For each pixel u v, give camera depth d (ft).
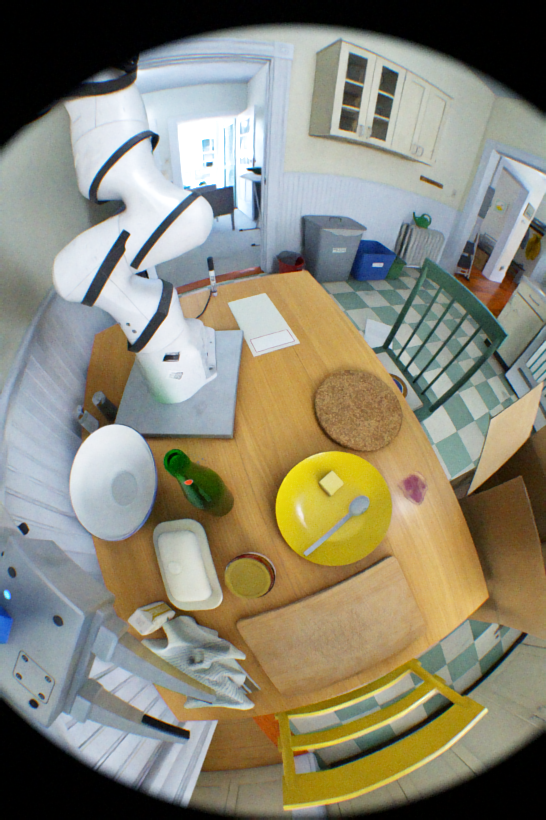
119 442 1.391
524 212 4.607
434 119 1.578
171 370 1.414
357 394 1.765
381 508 1.406
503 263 8.302
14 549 0.170
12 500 0.596
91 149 0.234
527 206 4.195
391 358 3.311
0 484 0.527
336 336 2.059
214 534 1.329
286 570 1.262
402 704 0.727
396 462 1.589
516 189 4.339
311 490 1.469
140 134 0.301
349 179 4.186
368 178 4.195
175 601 1.069
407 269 7.628
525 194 3.651
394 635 1.004
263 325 2.067
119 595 1.041
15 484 0.658
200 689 0.230
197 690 0.223
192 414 1.596
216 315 2.117
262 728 1.669
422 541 1.348
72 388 1.575
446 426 4.603
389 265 6.329
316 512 1.411
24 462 0.788
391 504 1.400
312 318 2.145
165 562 1.078
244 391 1.763
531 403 1.558
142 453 1.378
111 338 1.988
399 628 1.027
